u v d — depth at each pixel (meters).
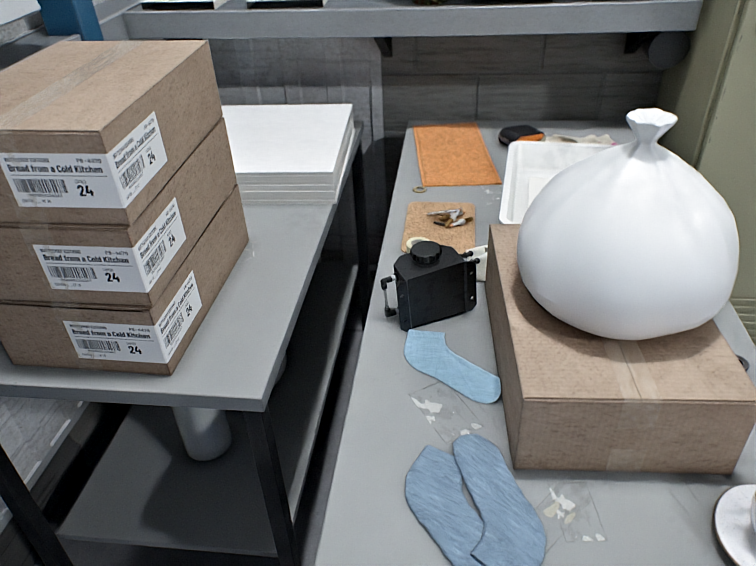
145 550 1.803
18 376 1.116
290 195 1.590
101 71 1.061
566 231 0.849
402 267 1.134
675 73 1.846
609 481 0.883
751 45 1.481
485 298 1.239
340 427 2.140
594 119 2.084
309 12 1.740
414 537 0.825
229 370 1.102
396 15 1.716
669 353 0.873
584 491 0.871
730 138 1.615
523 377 0.847
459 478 0.887
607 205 0.817
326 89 2.143
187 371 1.105
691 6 1.617
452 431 0.967
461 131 1.928
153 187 0.994
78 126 0.855
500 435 0.957
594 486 0.877
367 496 0.879
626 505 0.851
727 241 0.824
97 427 2.069
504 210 1.374
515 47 1.975
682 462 0.871
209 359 1.128
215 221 1.256
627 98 2.027
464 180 1.656
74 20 1.596
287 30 1.777
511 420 0.916
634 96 2.021
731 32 1.492
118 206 0.906
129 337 1.051
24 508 1.370
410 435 0.965
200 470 1.609
